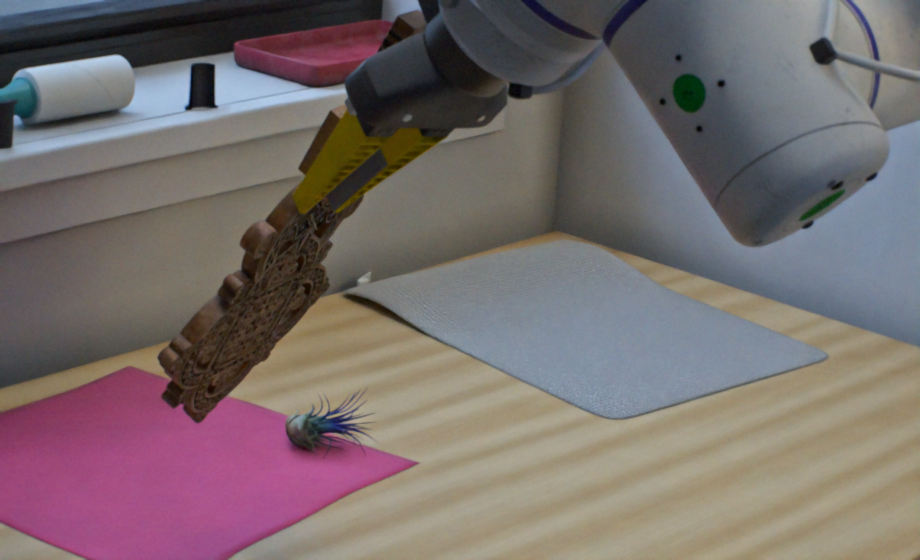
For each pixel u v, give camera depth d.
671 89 1.099
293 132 1.944
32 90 1.748
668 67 1.096
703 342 1.957
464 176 2.168
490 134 2.182
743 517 1.597
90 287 1.822
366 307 1.993
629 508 1.600
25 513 1.515
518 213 2.252
